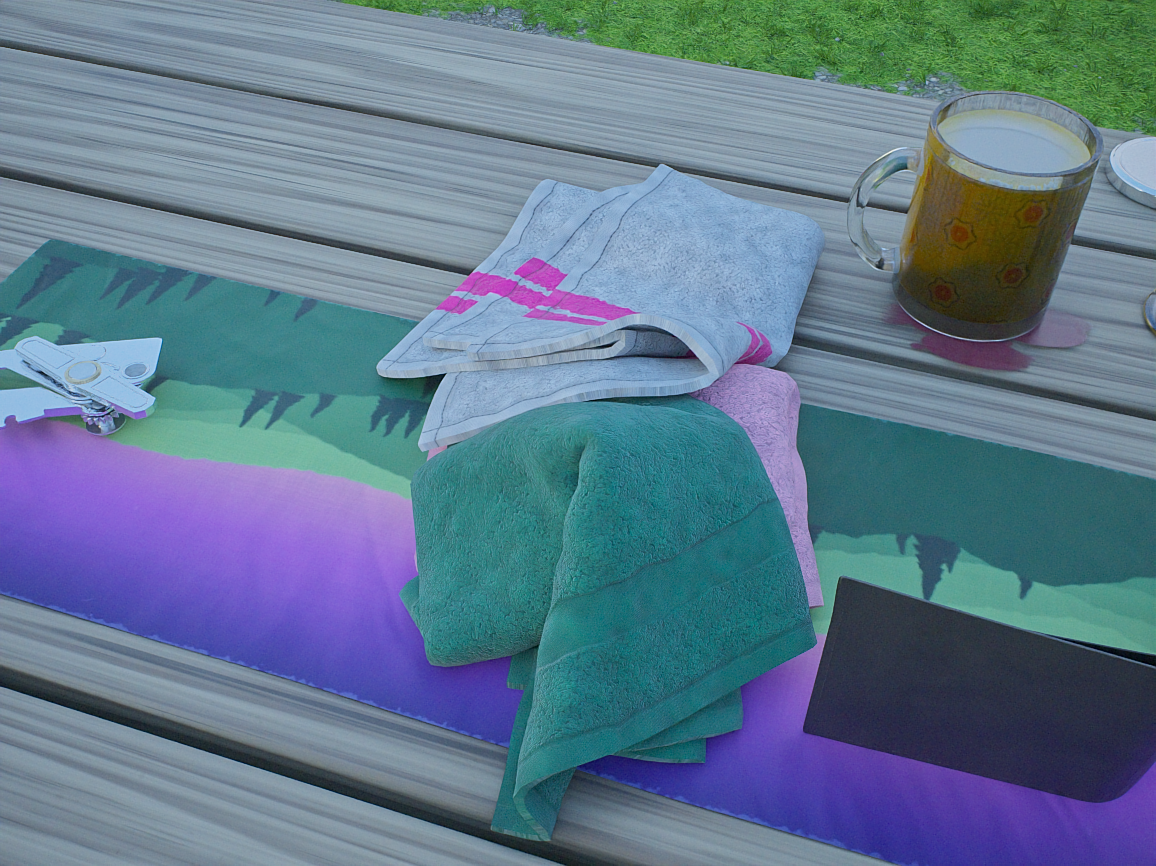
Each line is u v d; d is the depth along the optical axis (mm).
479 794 426
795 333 618
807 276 618
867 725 429
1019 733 406
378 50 830
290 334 607
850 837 416
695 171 732
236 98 779
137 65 813
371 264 652
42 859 405
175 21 856
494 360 541
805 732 444
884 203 707
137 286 633
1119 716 381
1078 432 565
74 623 477
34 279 636
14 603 483
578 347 524
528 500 453
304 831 414
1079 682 375
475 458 466
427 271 648
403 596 475
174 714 449
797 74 2390
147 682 458
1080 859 411
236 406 568
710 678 438
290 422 560
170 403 569
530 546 450
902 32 2531
